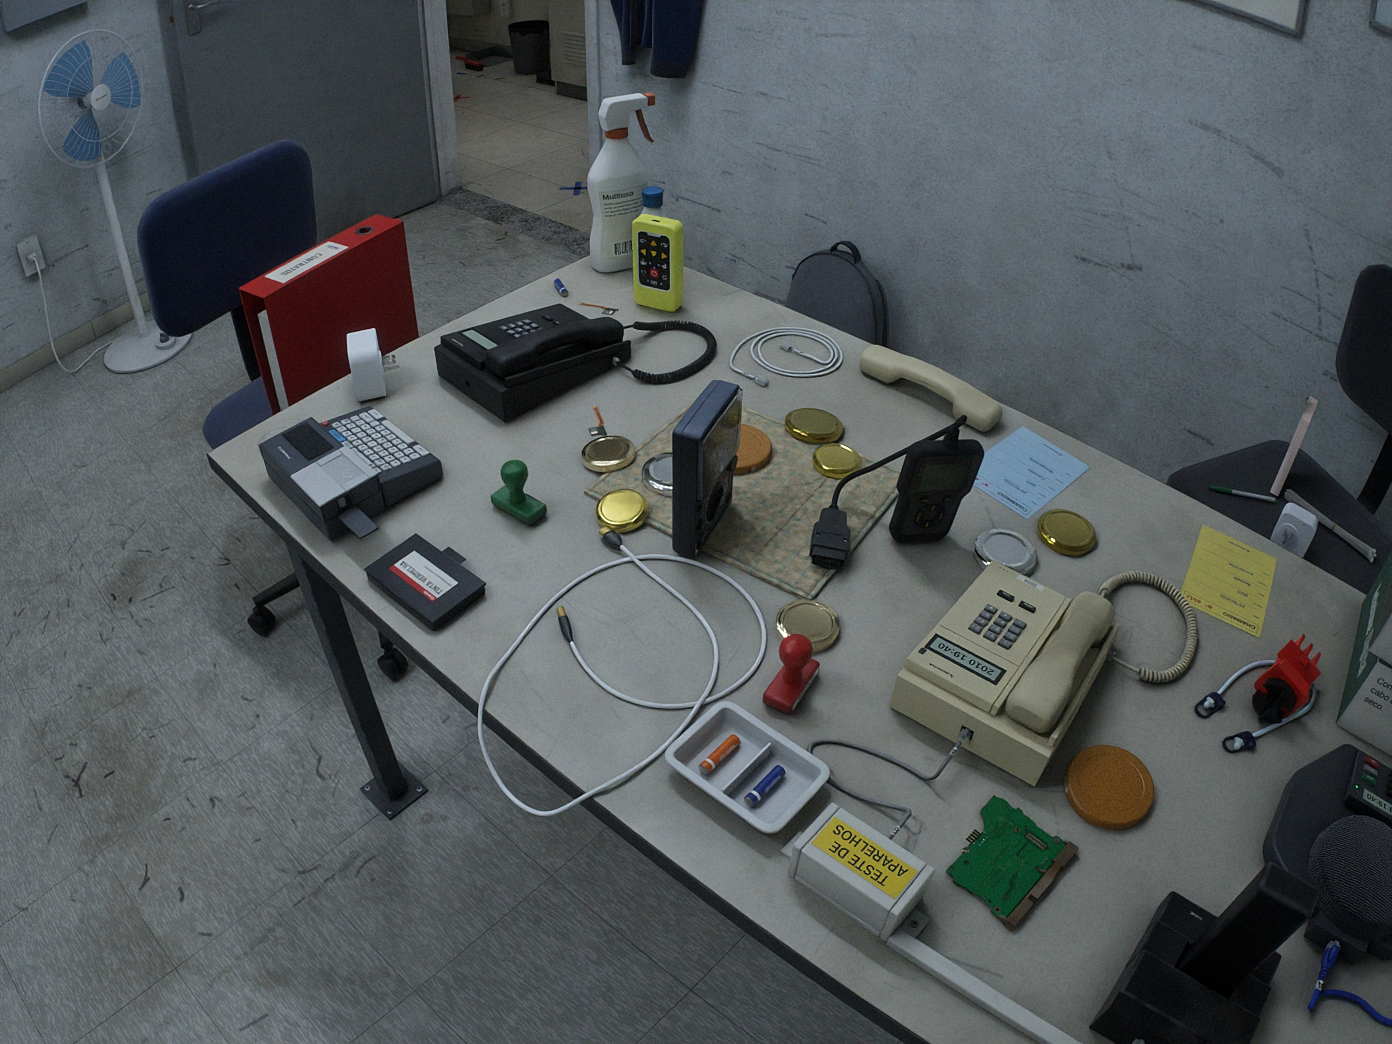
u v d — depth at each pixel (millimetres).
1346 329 1475
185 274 1563
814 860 672
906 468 918
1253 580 947
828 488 1055
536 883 1480
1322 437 1721
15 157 2312
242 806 1559
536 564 971
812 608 914
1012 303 2142
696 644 893
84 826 1489
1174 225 1754
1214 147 1599
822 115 2225
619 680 860
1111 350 2015
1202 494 1502
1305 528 1345
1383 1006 559
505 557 979
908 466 914
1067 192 1894
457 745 1685
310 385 1571
